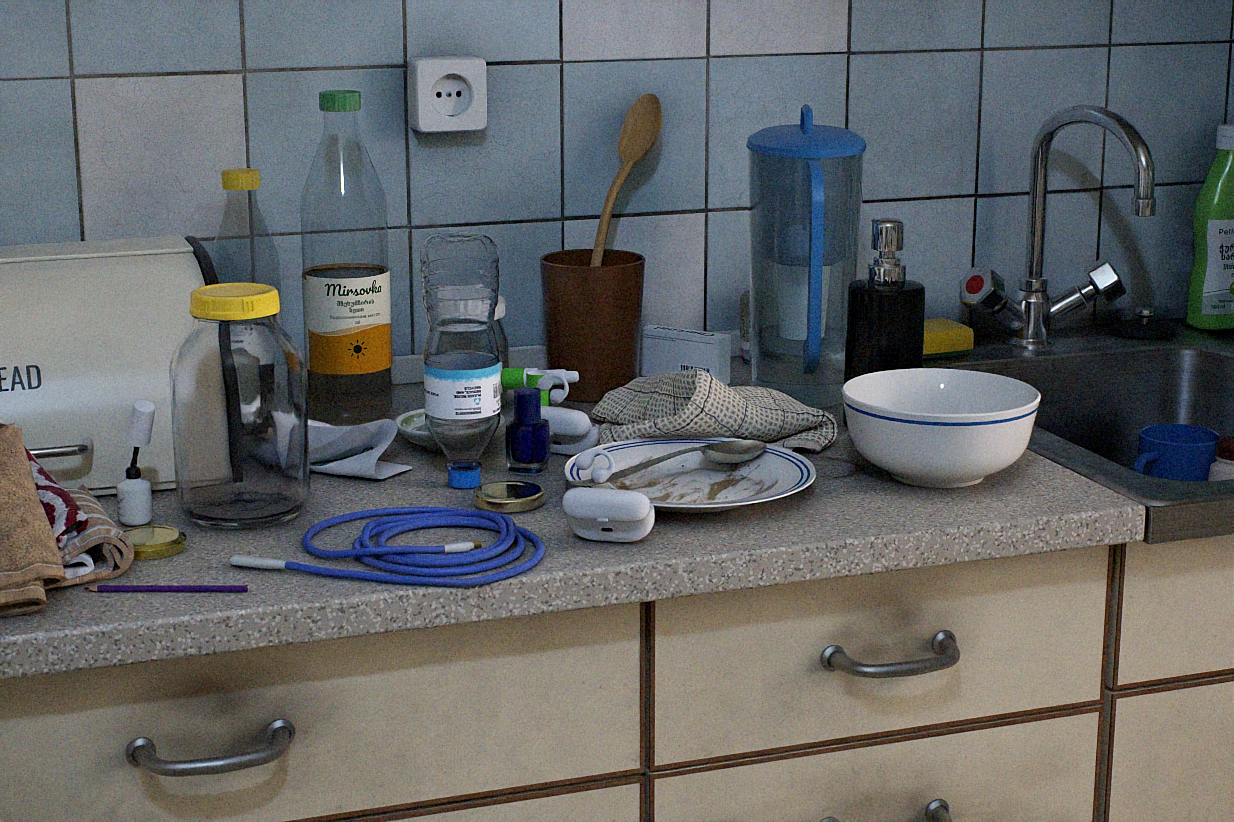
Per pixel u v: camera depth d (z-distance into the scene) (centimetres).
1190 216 222.5
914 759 160.2
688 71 199.0
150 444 159.8
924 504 157.5
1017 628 160.6
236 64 184.4
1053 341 212.6
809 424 172.7
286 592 138.0
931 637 158.1
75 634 131.2
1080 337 216.8
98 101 181.1
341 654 142.0
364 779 144.8
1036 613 160.9
